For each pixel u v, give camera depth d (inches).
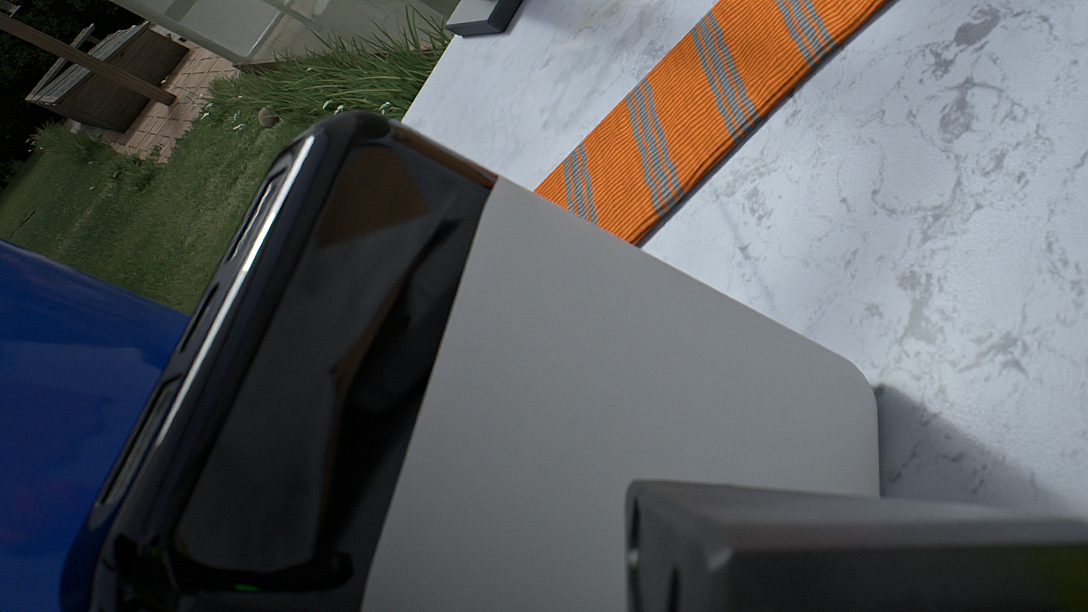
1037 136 8.69
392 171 5.12
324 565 4.02
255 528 3.87
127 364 9.18
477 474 4.76
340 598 4.02
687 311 6.54
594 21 16.68
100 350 9.07
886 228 9.24
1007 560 2.11
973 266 8.31
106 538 3.60
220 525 3.78
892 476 7.62
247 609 3.75
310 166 4.82
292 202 4.66
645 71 14.36
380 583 4.17
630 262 6.30
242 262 4.46
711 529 2.14
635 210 12.06
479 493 4.73
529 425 5.13
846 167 10.14
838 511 2.49
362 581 4.12
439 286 5.05
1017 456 7.04
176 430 3.87
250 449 3.98
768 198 10.69
